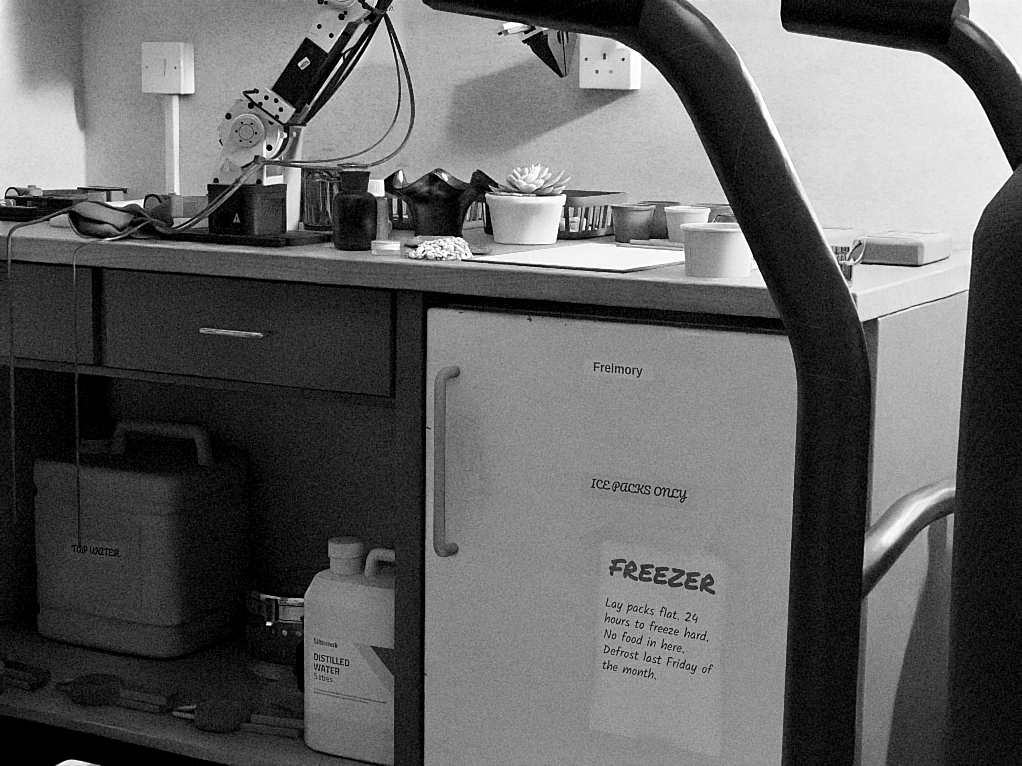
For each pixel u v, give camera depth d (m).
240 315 2.589
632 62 2.886
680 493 2.297
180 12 3.311
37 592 3.228
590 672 2.386
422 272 2.419
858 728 2.296
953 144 2.702
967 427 0.738
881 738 2.361
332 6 2.597
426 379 2.450
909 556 2.396
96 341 2.724
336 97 3.181
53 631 3.213
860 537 0.670
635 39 0.678
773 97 2.820
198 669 3.086
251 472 3.359
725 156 0.666
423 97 3.102
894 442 2.308
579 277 2.315
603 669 2.376
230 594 3.235
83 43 3.419
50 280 2.742
